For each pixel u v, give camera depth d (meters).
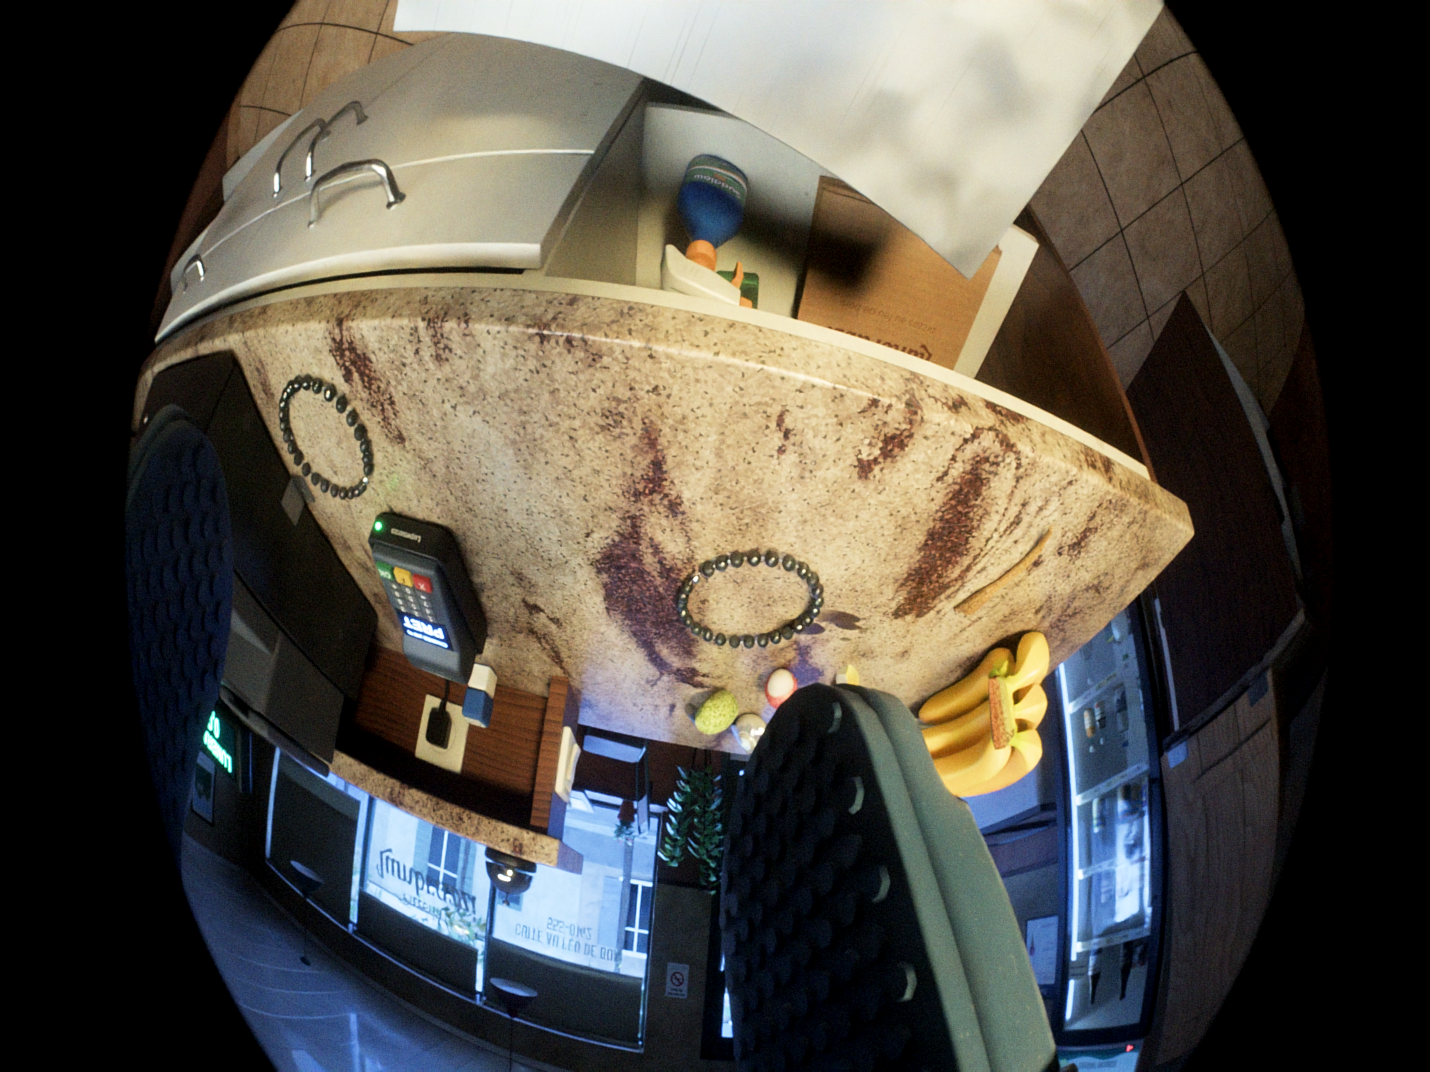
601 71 0.477
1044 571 0.371
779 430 0.295
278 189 0.340
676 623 0.487
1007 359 0.657
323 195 0.327
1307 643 0.480
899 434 0.286
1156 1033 0.655
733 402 0.283
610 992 2.779
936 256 0.581
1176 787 0.836
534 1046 2.457
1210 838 0.650
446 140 0.372
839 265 0.617
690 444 0.310
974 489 0.312
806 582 0.398
